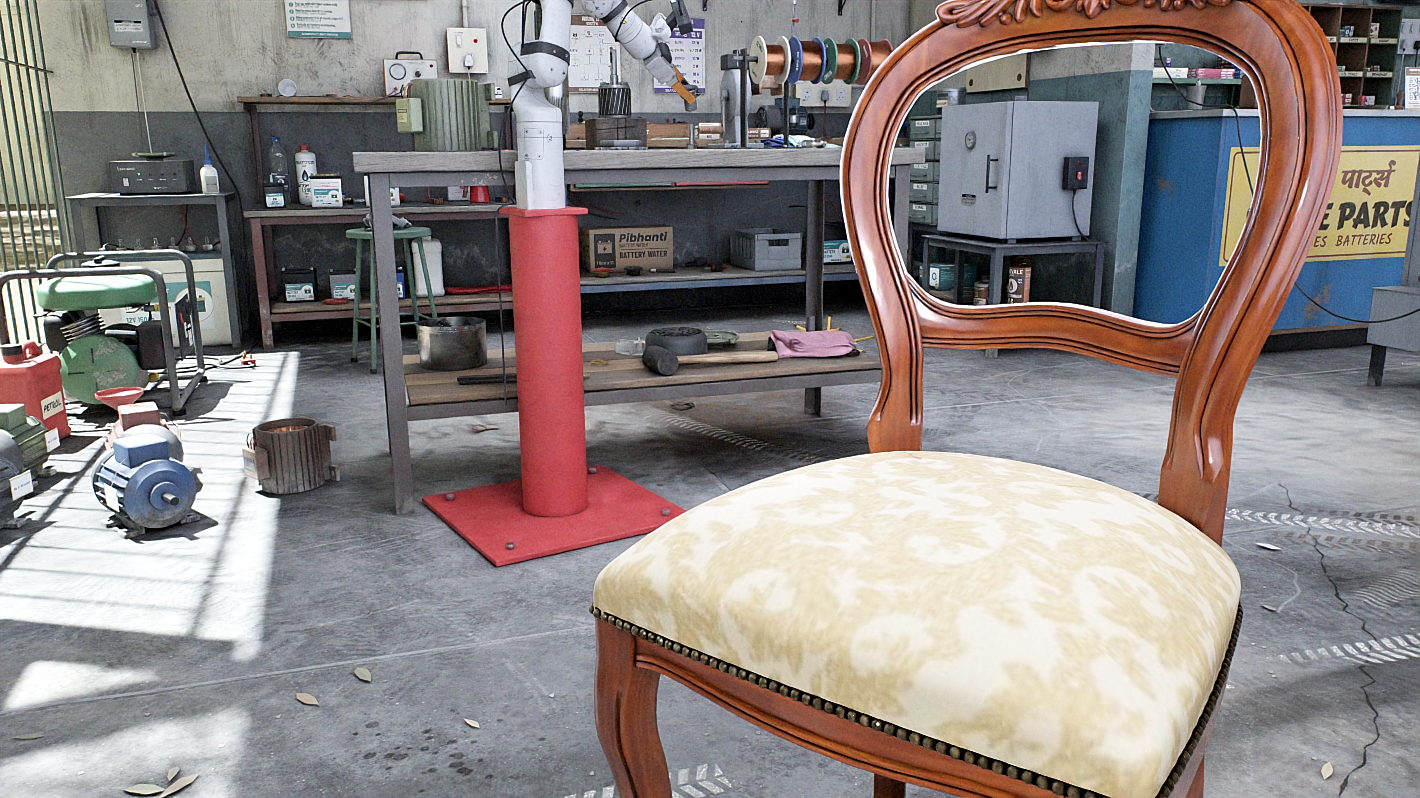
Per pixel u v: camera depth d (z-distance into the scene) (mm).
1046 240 4104
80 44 4281
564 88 2447
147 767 1376
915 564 746
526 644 1709
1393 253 4054
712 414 3171
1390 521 2230
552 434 2215
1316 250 3933
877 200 1066
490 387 2372
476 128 2262
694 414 3168
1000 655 667
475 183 2223
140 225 4489
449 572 2003
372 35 4609
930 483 890
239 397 3441
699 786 1325
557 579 1966
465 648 1697
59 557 2093
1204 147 3764
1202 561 823
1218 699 788
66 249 4423
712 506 880
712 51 5089
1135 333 964
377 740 1435
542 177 2117
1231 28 883
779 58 2381
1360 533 2163
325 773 1360
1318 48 830
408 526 2249
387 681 1594
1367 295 4060
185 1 4363
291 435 2446
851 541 786
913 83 1054
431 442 2893
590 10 2316
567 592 1908
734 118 2709
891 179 5528
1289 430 2941
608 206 5095
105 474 2245
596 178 2299
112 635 1753
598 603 883
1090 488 896
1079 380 3586
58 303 3076
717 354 2564
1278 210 831
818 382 2575
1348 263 3996
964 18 1030
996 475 916
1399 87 6449
